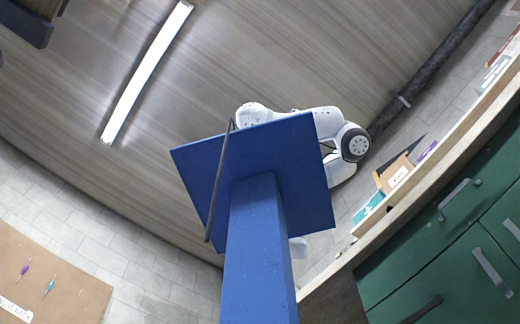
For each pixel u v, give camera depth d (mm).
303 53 2085
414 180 1467
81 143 2319
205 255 2894
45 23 565
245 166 737
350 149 1003
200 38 2010
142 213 2649
